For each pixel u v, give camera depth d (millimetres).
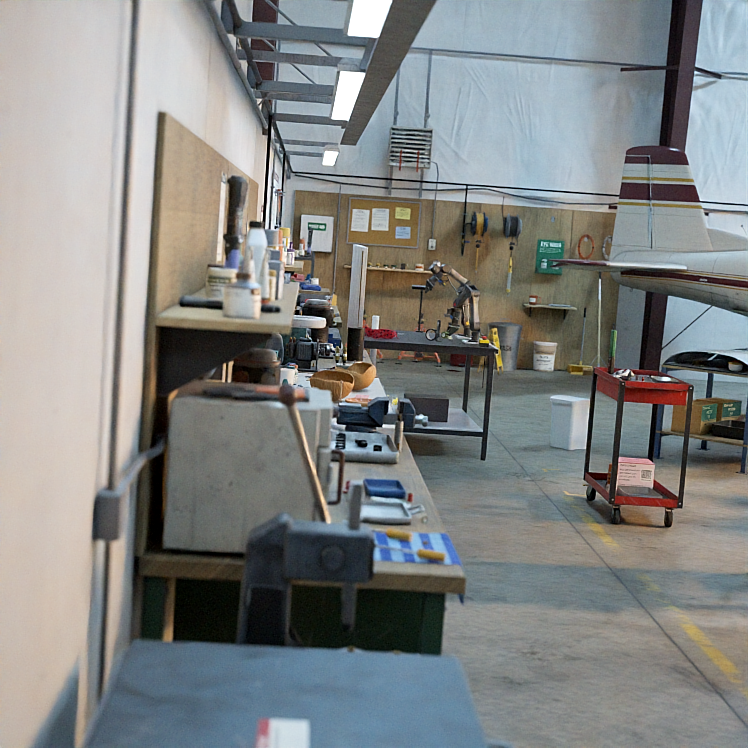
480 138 17866
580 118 17892
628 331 18198
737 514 8975
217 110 4769
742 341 18276
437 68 17760
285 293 4395
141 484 3075
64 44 1864
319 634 3564
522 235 17956
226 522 3133
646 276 15817
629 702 5115
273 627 2742
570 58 17823
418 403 10679
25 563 1829
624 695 5191
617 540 7925
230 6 4206
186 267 3736
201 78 4058
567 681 5311
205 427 3108
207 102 4319
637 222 16083
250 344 3149
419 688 2275
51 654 2084
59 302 1959
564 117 17879
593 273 18048
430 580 3126
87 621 2442
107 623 2493
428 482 9351
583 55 17825
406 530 3565
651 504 8320
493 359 10347
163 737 1982
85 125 2080
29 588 1869
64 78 1880
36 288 1783
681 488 8313
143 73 2719
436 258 17942
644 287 15936
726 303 15176
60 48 1837
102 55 2197
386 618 3567
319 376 6161
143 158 2809
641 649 5803
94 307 2287
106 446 2541
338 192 17848
